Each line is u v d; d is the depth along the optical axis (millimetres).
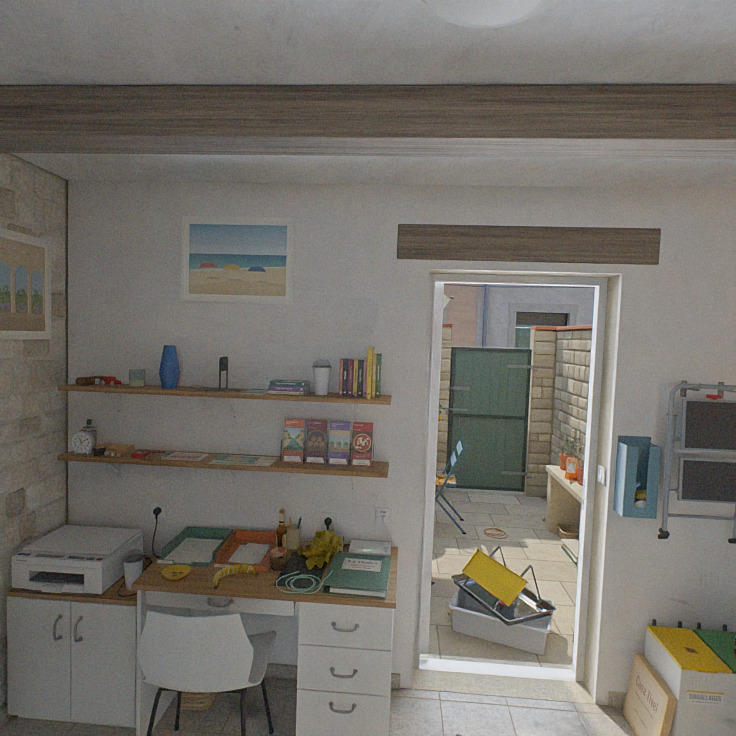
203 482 2660
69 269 2649
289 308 2576
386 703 2099
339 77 1479
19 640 2281
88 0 1169
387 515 2581
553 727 2408
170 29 1271
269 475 2632
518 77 1444
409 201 2502
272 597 2078
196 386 2544
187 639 1820
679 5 1117
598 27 1204
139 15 1218
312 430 2496
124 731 2297
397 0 1132
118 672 2255
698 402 2331
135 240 2615
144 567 2549
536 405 5910
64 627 2262
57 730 2290
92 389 2441
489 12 1034
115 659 2252
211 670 1847
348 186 2520
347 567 2255
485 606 3113
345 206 2526
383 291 2536
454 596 3261
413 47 1313
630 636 2541
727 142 1470
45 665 2279
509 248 2464
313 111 1523
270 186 2548
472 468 6015
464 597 3465
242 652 1852
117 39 1323
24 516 2418
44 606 2263
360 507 2606
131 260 2622
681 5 1116
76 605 2252
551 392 5893
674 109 1448
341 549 2501
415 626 2796
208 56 1390
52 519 2610
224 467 2414
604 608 2543
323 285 2556
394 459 2579
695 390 2347
